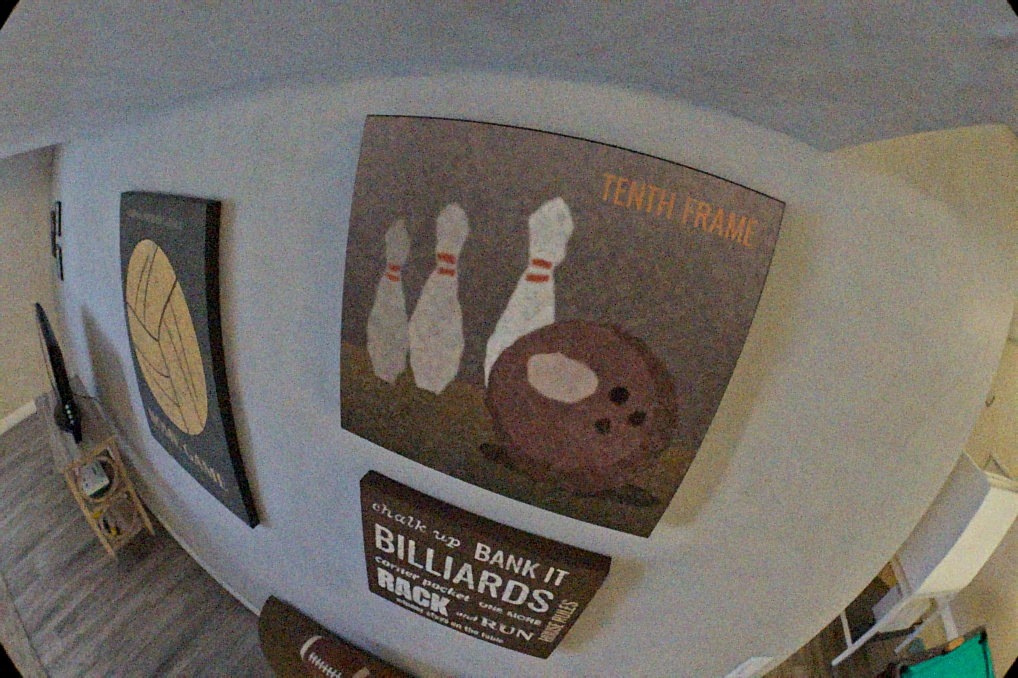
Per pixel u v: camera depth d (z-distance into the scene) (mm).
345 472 648
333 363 575
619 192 359
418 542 594
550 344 426
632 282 382
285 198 515
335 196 490
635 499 454
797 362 386
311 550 804
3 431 912
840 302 349
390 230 438
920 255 289
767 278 373
